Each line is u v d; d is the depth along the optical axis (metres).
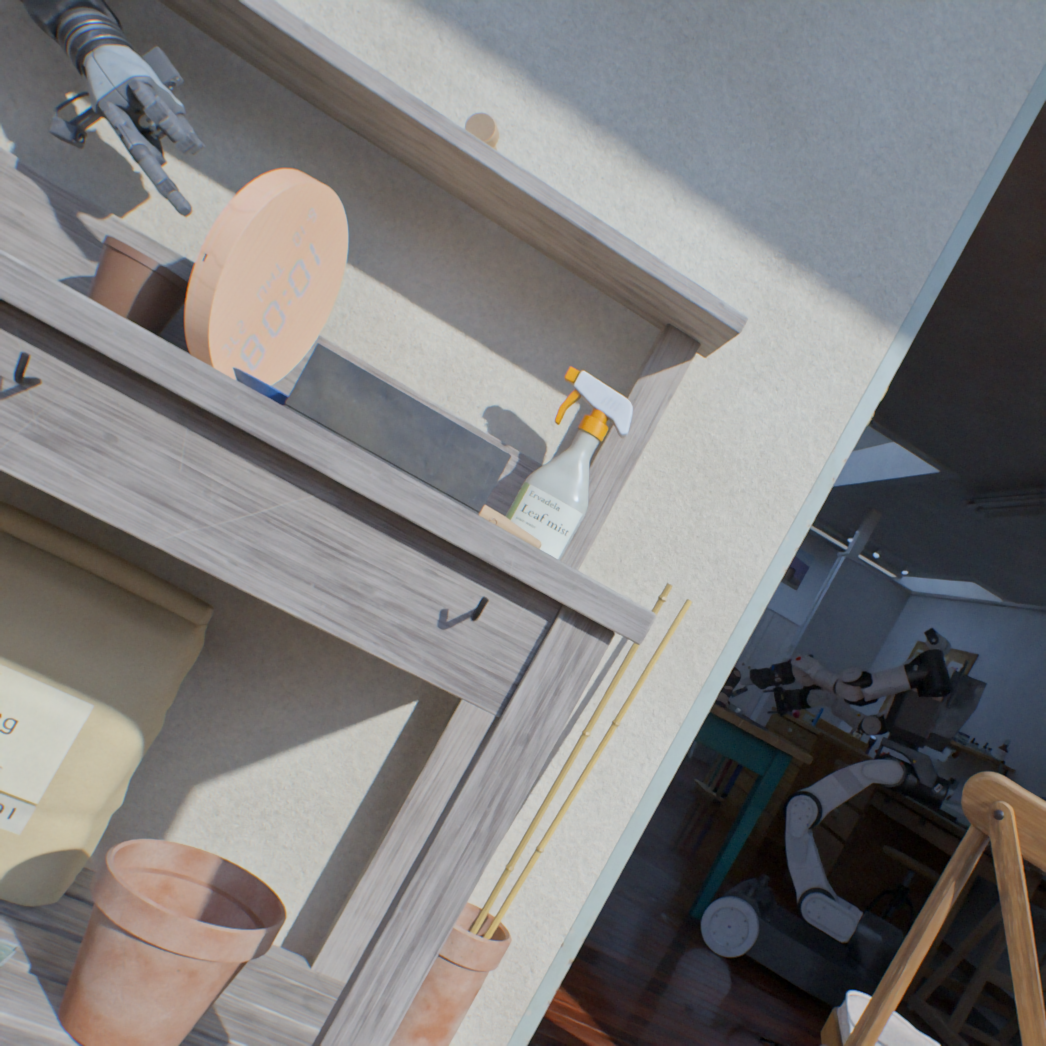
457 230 1.291
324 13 1.234
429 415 0.847
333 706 1.321
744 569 1.420
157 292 1.087
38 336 0.753
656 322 1.311
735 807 7.335
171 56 1.206
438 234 1.287
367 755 1.337
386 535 0.819
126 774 1.130
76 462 0.766
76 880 1.192
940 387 5.115
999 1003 4.572
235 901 1.053
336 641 1.313
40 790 1.065
